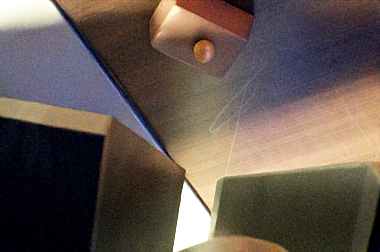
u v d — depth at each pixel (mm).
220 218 136
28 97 352
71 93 348
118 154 84
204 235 400
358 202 80
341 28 315
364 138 350
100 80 342
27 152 73
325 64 327
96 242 81
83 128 73
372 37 316
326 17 312
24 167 73
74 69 340
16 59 339
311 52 324
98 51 333
